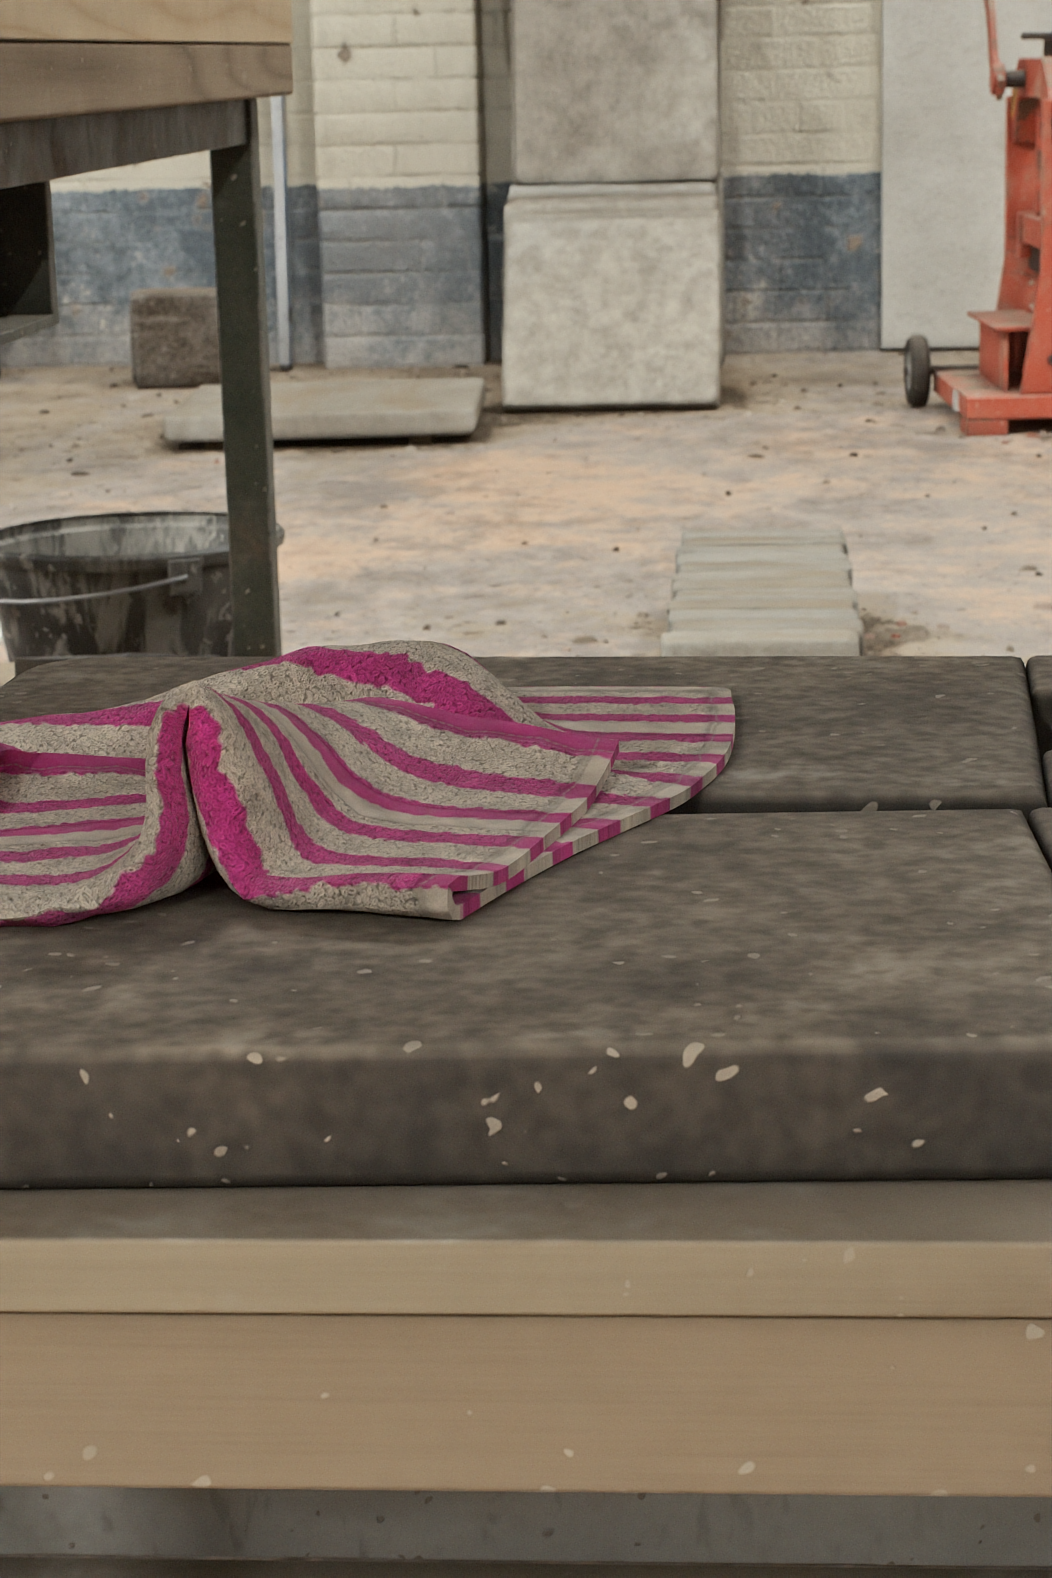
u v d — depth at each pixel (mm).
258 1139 701
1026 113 6029
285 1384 688
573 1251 671
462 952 767
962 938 767
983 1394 676
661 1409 683
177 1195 704
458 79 7179
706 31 6758
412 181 7241
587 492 5174
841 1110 693
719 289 6390
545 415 6296
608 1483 688
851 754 970
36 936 791
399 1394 687
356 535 4774
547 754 914
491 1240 673
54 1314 689
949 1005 714
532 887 825
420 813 875
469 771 908
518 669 1119
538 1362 682
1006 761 955
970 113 7243
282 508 5084
